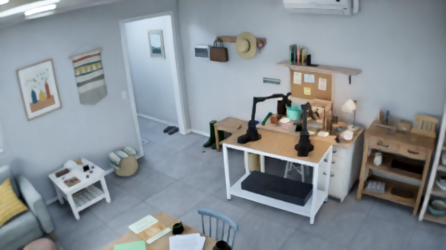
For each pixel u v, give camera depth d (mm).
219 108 5184
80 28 3830
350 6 3191
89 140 4274
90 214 3681
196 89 5380
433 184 2911
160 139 5610
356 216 3274
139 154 4553
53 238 3227
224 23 4537
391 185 3488
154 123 6325
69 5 3336
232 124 4812
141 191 4134
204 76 5159
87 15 3862
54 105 3753
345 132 3365
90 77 4084
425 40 2838
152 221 2385
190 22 4954
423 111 3106
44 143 3732
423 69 2962
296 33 3869
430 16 2704
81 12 3782
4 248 2642
